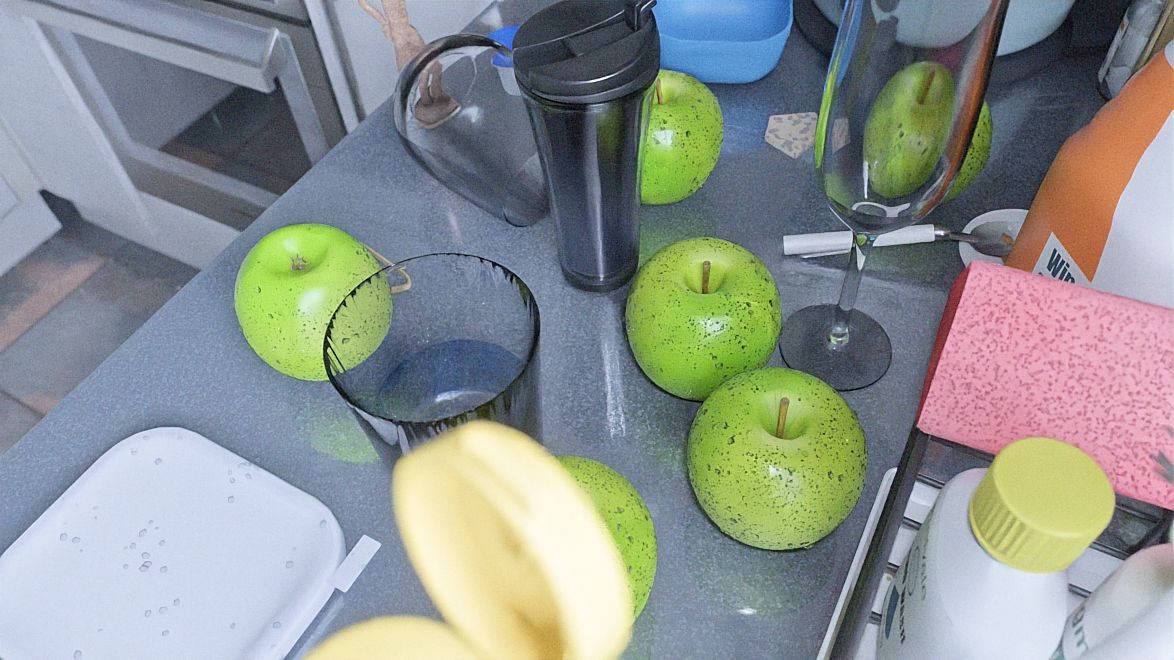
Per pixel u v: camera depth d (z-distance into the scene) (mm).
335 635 371
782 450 338
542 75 372
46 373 1666
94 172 1612
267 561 385
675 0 639
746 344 391
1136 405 262
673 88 496
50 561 391
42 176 1758
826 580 374
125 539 396
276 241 419
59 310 1773
